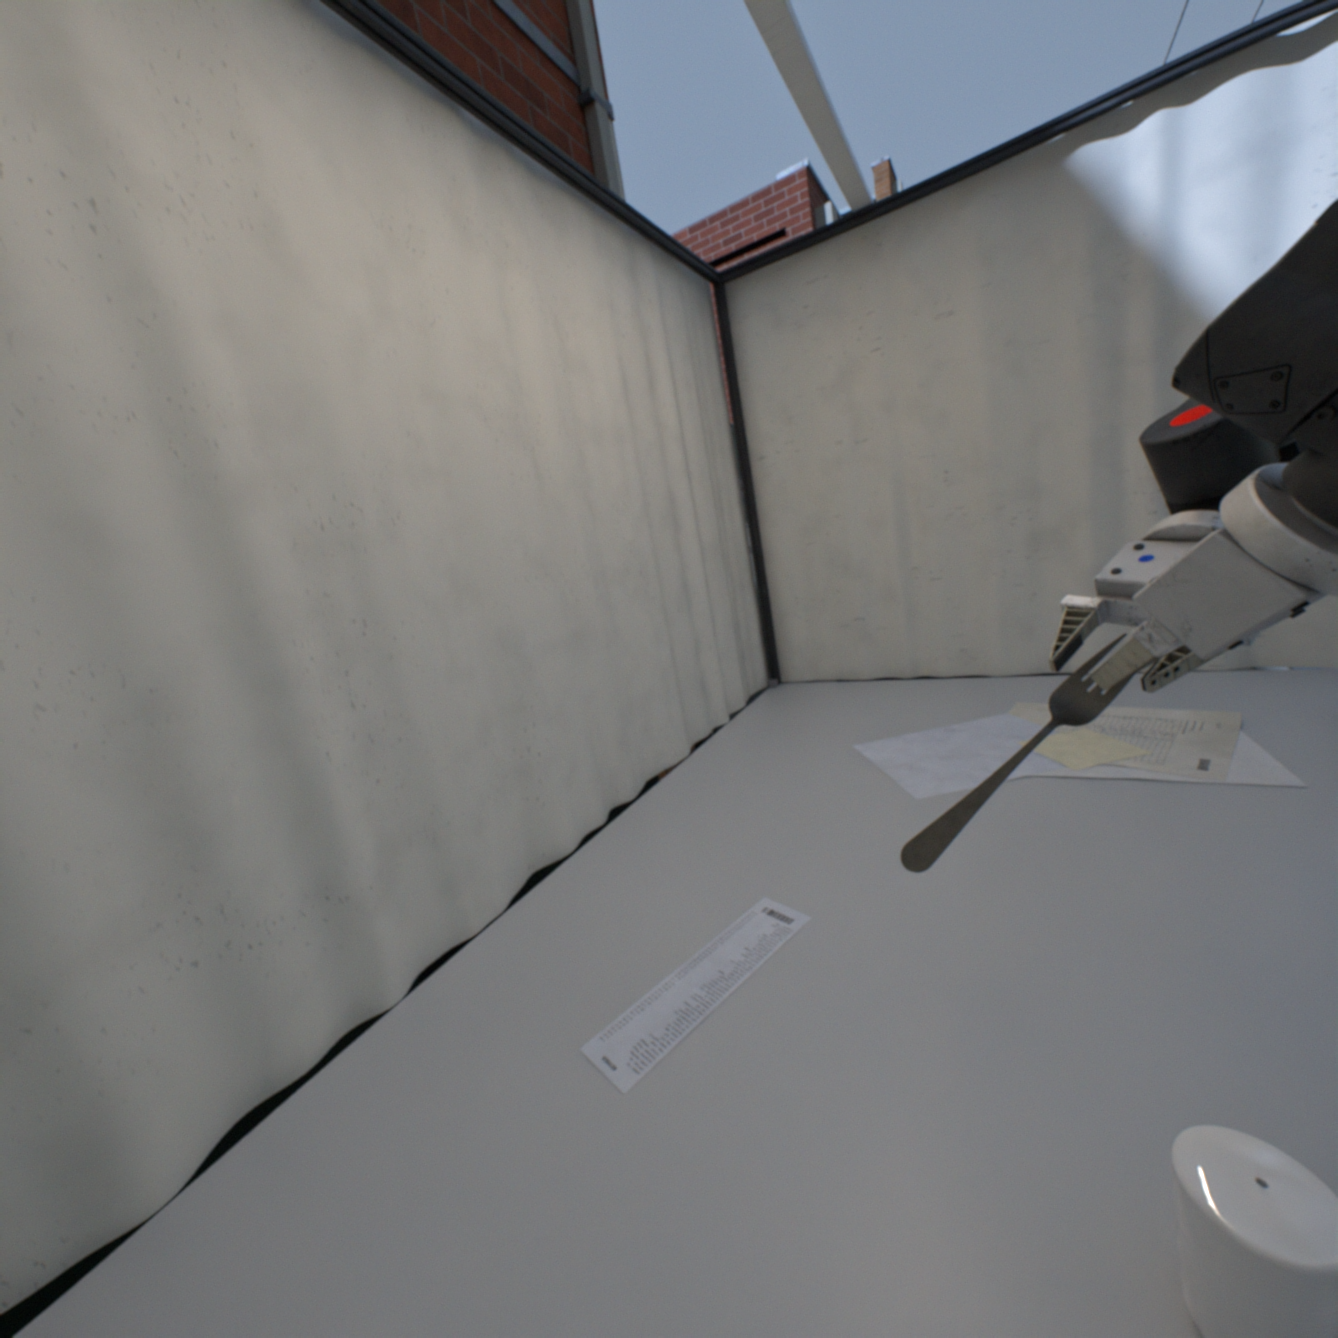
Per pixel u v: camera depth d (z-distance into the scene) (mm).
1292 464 249
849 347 1172
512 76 2078
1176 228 906
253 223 480
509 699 704
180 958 420
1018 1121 350
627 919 606
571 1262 319
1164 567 391
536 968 555
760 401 1278
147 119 428
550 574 767
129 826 399
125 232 410
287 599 481
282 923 472
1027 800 697
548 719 751
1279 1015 391
